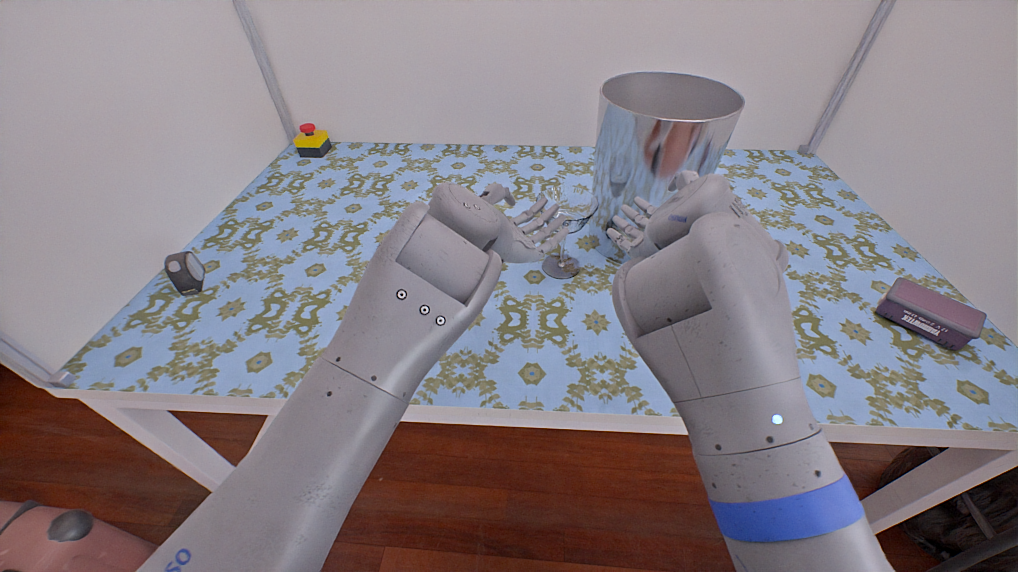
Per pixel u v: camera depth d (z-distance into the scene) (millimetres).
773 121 1106
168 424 764
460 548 1082
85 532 676
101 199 685
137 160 744
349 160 1130
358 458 279
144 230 762
